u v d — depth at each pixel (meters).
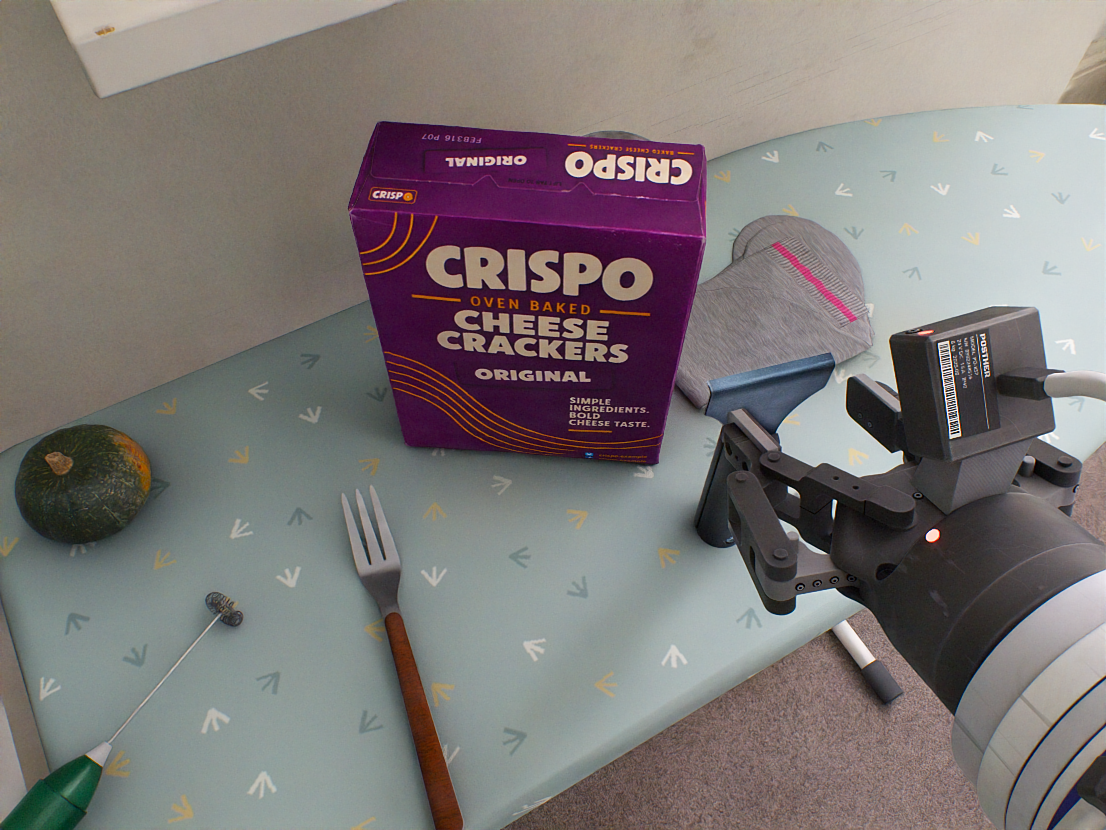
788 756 1.344
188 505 0.584
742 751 1.347
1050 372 0.291
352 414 0.621
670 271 0.443
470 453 0.607
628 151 0.451
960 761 0.298
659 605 0.555
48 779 0.475
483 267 0.452
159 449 0.605
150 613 0.547
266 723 0.516
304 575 0.561
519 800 0.498
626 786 1.319
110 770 0.501
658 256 0.435
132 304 0.608
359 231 0.439
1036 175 0.750
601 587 0.560
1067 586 0.289
